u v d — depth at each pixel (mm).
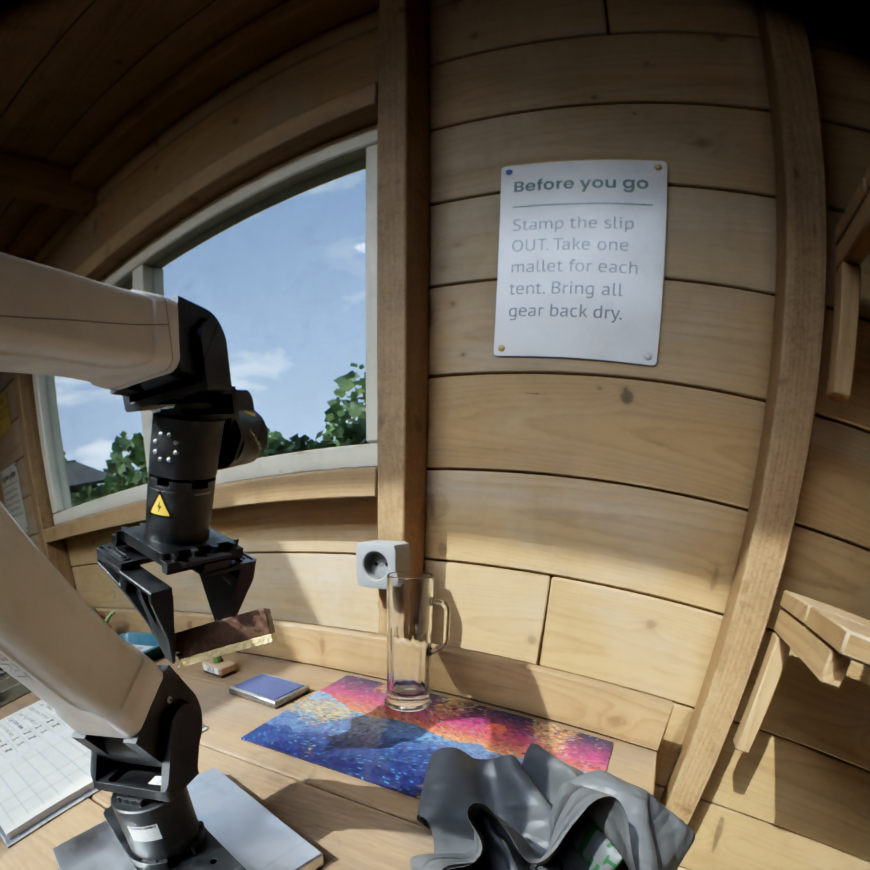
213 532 352
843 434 273
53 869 367
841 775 477
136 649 261
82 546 1058
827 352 227
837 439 281
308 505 685
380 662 684
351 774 484
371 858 388
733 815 606
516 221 287
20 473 1029
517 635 647
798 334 209
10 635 171
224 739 555
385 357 431
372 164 263
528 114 167
